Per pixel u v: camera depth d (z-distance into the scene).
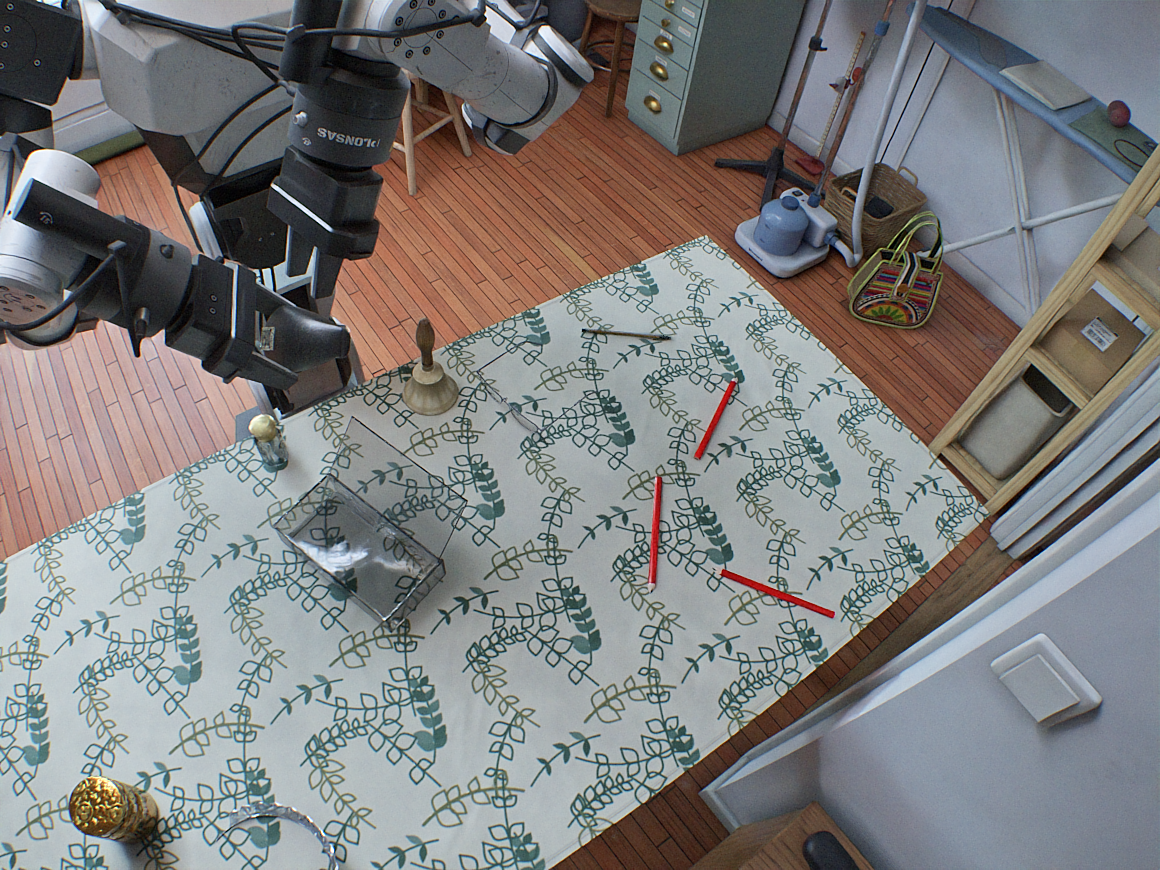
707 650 0.912
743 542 1.004
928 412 2.221
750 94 2.790
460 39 0.529
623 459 1.060
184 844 0.707
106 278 0.518
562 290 2.337
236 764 0.767
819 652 0.924
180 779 0.747
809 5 2.577
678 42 2.465
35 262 0.474
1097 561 0.521
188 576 0.887
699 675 0.893
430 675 0.858
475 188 2.584
